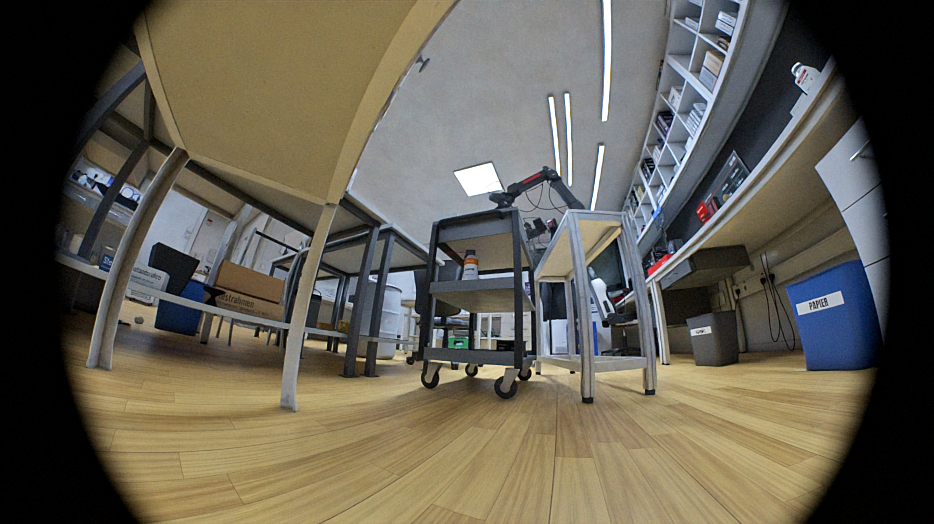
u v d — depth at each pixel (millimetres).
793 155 258
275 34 149
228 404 268
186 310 686
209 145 281
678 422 322
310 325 835
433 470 253
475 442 363
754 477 91
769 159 343
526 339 2122
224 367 470
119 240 866
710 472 140
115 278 145
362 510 147
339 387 654
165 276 343
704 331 932
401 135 2455
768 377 369
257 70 185
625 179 2843
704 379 618
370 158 2800
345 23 164
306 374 732
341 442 288
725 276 1023
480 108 2099
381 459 263
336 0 135
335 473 199
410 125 2318
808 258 474
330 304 4036
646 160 2121
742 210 597
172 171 255
